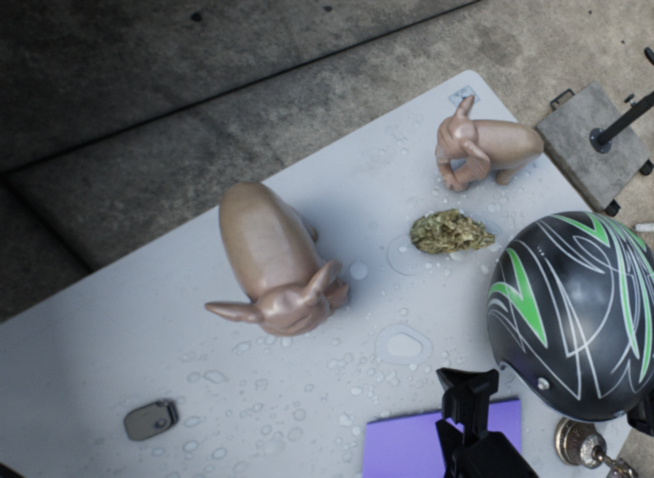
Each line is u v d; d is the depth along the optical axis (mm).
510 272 352
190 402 336
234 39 1033
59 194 800
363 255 436
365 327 421
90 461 299
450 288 482
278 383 371
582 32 1805
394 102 1235
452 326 472
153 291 339
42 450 288
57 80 836
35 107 809
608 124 1641
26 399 289
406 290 453
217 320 357
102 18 898
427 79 1316
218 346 354
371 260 440
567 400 313
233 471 341
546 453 501
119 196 847
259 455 352
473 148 383
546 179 602
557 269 314
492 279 406
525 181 579
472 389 257
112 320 322
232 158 972
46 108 817
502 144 424
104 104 867
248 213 286
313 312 291
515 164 466
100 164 842
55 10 858
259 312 264
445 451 330
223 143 969
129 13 927
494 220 536
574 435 491
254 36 1061
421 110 514
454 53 1398
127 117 883
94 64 873
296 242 305
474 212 523
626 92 1882
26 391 290
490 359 489
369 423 399
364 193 452
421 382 439
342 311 413
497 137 418
